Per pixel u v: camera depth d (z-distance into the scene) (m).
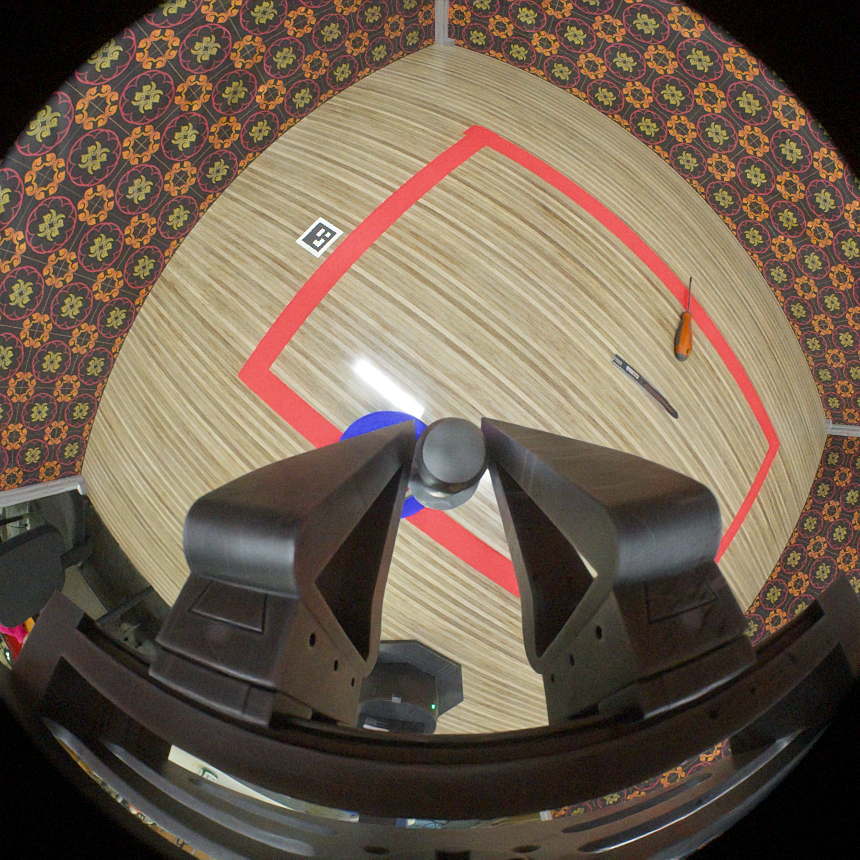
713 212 0.315
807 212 0.134
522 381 0.347
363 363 0.350
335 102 0.323
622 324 0.339
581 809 0.271
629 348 0.340
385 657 0.365
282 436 0.358
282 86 0.239
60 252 0.156
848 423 0.252
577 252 0.334
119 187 0.178
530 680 0.373
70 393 0.287
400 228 0.339
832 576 0.186
